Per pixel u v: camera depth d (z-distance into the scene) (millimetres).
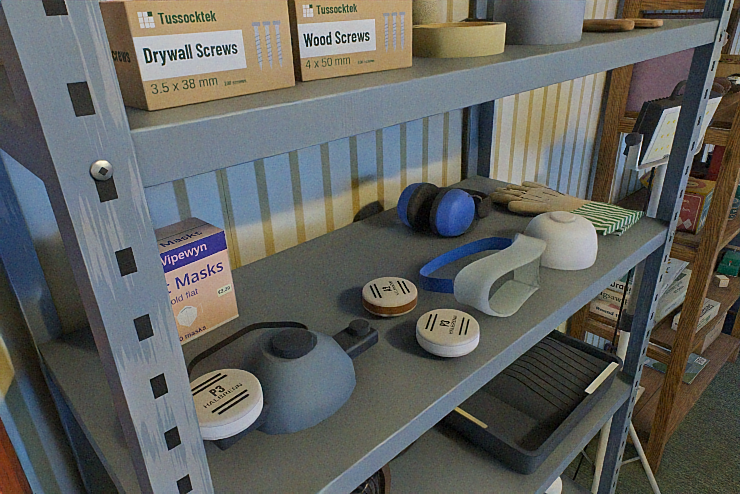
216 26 305
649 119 1104
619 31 645
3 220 586
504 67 440
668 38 653
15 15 207
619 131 1536
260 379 503
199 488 343
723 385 2214
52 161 230
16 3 206
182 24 291
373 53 403
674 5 1343
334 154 910
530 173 1394
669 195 901
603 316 1817
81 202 243
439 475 859
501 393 1007
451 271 777
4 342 644
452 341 571
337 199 946
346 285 750
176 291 607
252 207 827
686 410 1914
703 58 805
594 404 980
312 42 370
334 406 519
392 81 363
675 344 1614
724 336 2303
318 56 376
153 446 309
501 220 943
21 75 219
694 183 1571
